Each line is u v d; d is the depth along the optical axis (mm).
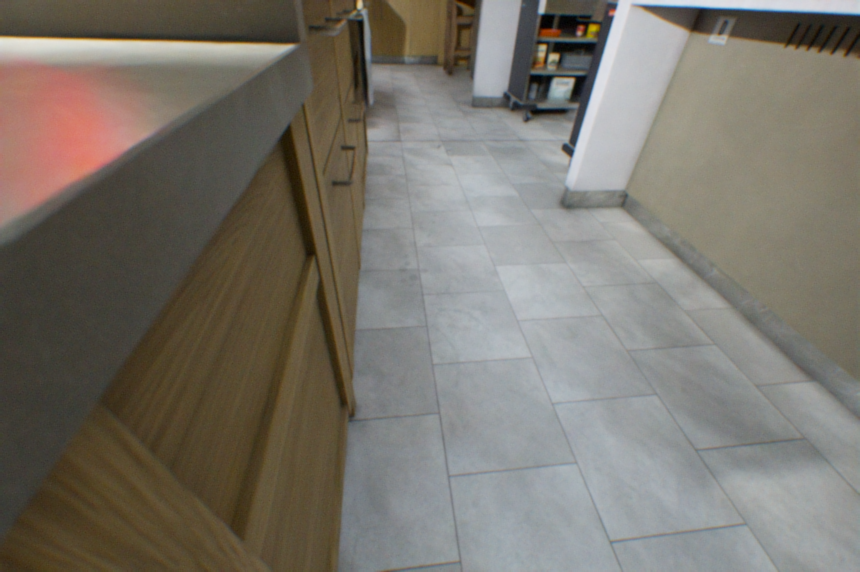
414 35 4982
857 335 894
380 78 4332
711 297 1280
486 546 680
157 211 128
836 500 763
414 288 1267
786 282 1050
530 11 2653
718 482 784
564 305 1222
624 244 1542
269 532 312
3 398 75
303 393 446
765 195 1098
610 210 1789
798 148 1005
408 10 4796
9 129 129
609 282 1330
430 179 2018
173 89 186
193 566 174
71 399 91
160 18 342
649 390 965
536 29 2589
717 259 1269
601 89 1449
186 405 198
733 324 1175
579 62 3136
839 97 909
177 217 140
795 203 1018
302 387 442
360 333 1093
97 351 100
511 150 2443
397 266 1366
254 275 303
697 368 1028
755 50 1109
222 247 248
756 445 853
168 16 342
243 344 275
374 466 788
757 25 1100
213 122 173
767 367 1039
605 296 1266
